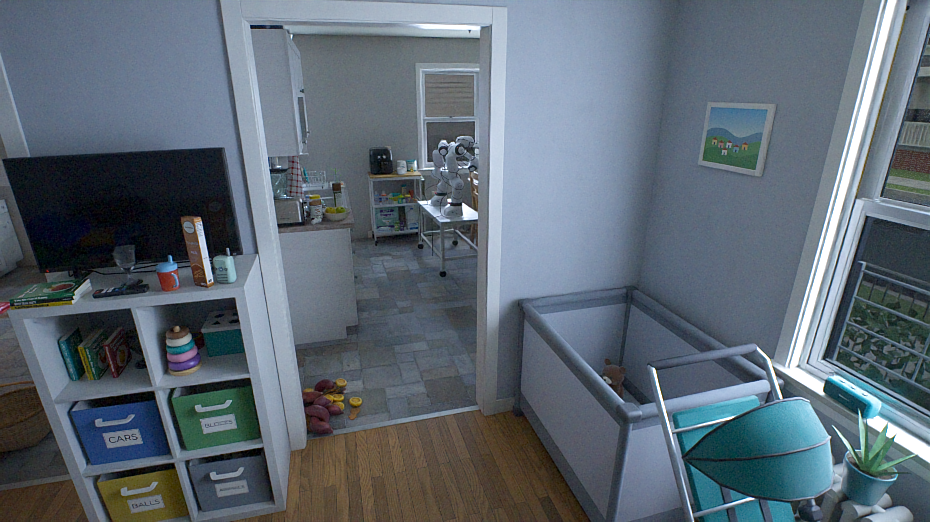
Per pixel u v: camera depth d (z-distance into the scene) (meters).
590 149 2.324
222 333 1.918
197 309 2.077
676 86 2.247
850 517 1.385
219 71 1.795
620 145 2.361
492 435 2.543
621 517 1.800
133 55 1.703
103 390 1.713
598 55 2.173
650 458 1.726
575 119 2.250
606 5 2.105
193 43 1.741
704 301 2.205
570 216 2.422
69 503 2.100
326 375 3.092
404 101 5.596
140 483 1.889
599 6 2.098
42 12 1.589
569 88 2.190
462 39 5.533
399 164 5.616
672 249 2.388
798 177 1.690
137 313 1.637
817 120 1.600
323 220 3.346
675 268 2.380
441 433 2.560
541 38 2.078
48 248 1.681
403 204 5.592
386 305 4.109
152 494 1.922
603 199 2.440
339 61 5.264
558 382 2.140
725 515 1.320
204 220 1.788
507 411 2.735
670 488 1.821
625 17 2.146
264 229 2.024
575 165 2.332
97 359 1.778
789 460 1.134
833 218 1.588
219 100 1.828
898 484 1.446
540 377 2.341
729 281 2.048
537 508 2.089
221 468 1.965
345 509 2.088
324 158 5.573
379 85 5.462
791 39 1.660
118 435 1.797
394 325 3.755
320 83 5.288
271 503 2.072
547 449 2.335
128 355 1.897
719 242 2.083
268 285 2.110
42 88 1.661
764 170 1.825
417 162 5.884
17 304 1.514
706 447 1.236
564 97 2.199
